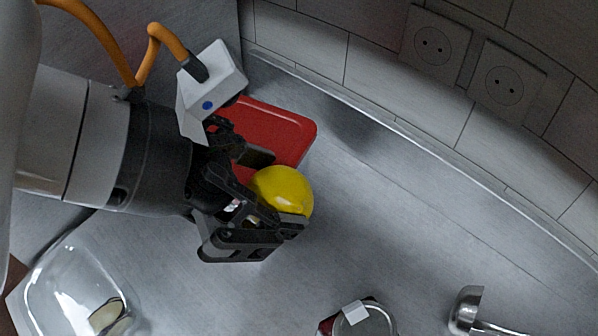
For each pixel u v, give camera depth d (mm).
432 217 491
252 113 450
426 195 497
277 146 413
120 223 469
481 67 332
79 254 427
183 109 179
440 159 437
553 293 389
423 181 484
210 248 193
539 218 371
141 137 169
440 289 415
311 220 487
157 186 180
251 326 385
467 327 324
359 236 471
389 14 387
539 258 387
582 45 227
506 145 375
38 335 325
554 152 323
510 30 287
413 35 372
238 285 420
